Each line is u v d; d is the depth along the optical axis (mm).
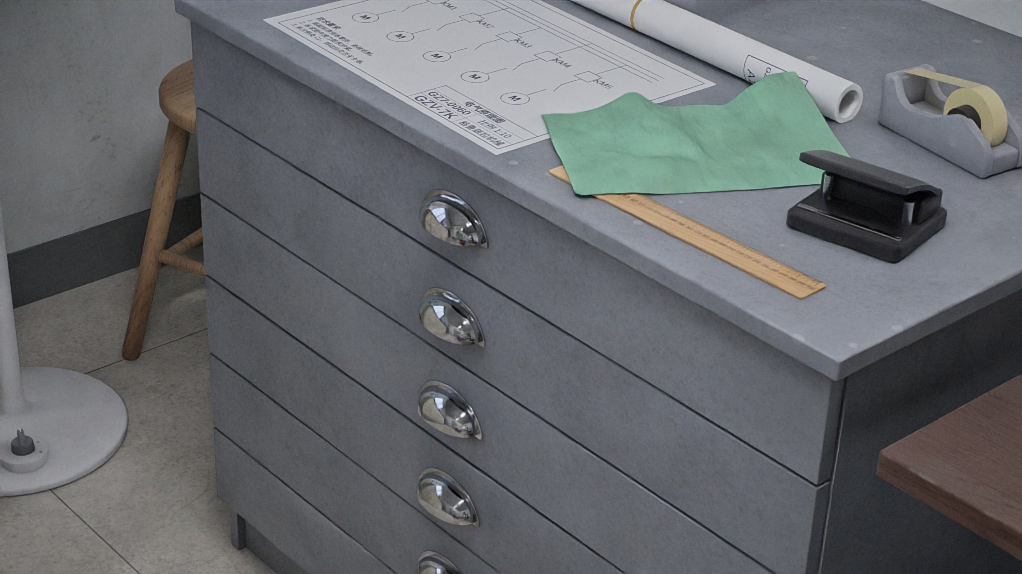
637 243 1669
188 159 3206
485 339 1906
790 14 2163
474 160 1806
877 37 2110
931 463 1492
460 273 1903
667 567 1789
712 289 1602
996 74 2028
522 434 1907
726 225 1704
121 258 3191
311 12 2119
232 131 2171
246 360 2320
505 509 1974
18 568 2505
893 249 1645
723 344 1628
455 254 1900
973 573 1860
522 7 2154
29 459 2659
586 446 1829
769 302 1585
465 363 1947
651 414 1735
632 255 1666
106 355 2972
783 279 1615
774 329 1555
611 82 1976
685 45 2033
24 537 2563
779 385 1589
